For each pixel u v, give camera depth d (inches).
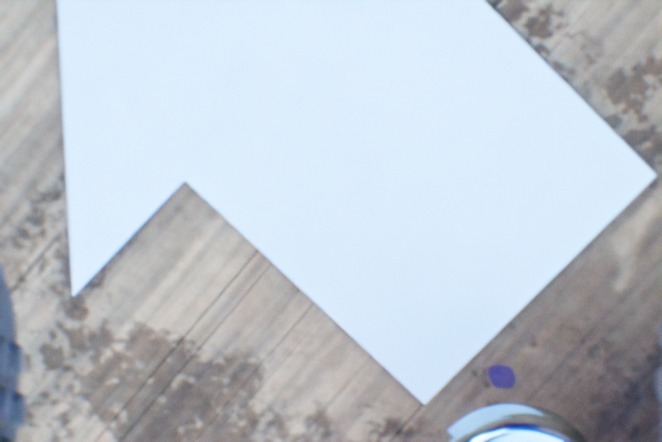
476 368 10.54
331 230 10.24
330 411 10.55
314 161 10.13
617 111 10.21
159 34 9.91
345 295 10.33
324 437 10.59
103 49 9.91
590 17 10.07
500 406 8.97
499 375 10.56
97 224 10.15
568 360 10.56
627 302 10.49
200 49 9.94
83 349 10.37
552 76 10.09
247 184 10.14
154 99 10.00
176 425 10.52
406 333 10.41
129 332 10.36
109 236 10.17
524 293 10.39
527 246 10.33
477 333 10.44
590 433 10.68
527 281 10.38
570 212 10.29
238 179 10.13
